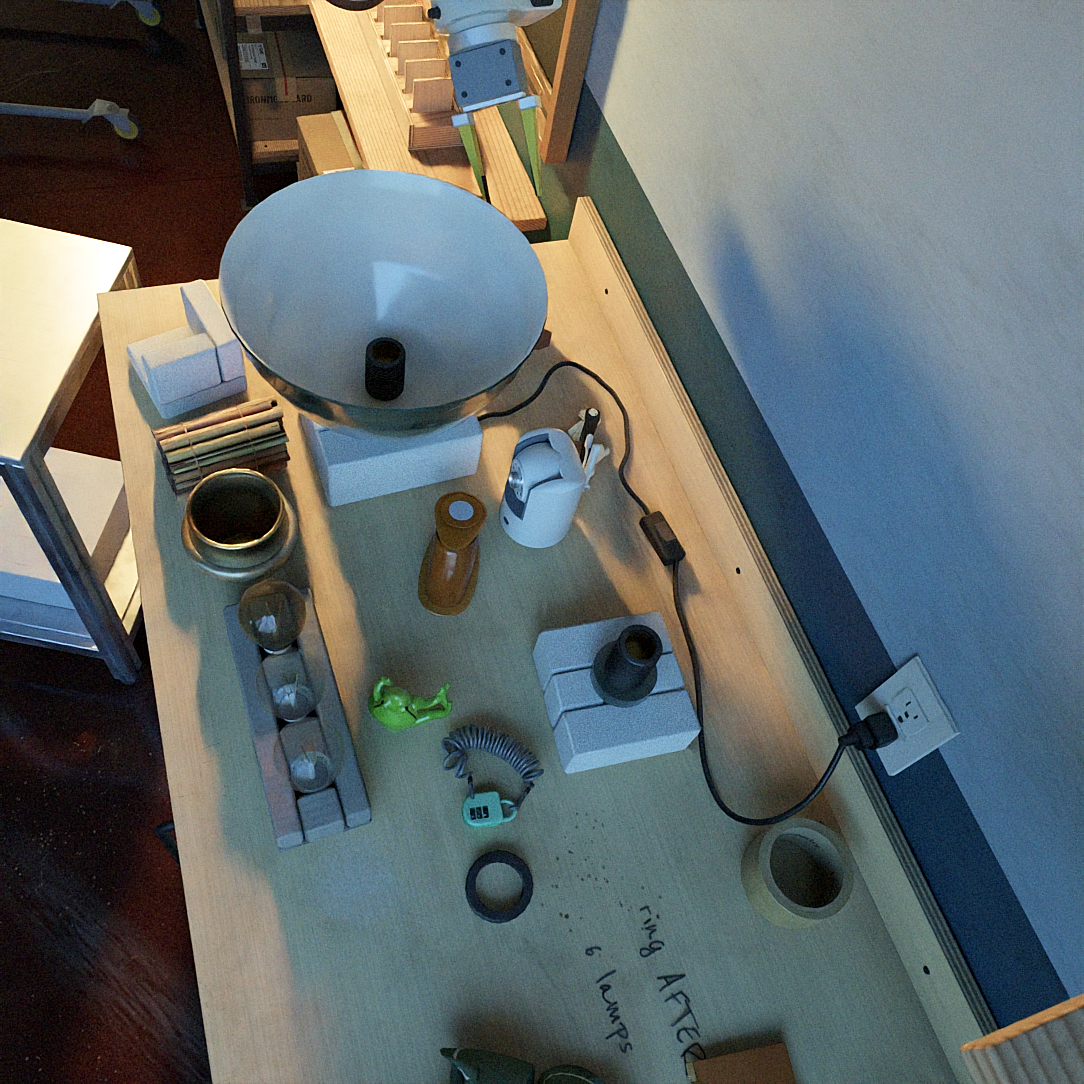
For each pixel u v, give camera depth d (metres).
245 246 0.907
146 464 1.012
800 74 0.796
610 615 1.008
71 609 1.704
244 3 2.071
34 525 1.321
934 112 0.668
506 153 1.450
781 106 0.828
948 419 0.713
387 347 0.985
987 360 0.666
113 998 1.544
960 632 0.745
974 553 0.714
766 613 0.981
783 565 0.971
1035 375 0.630
